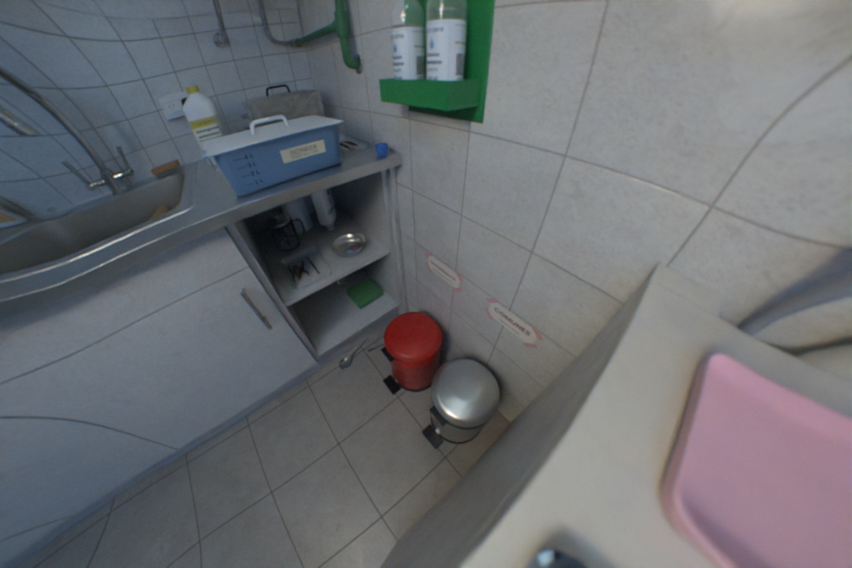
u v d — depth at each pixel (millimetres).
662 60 212
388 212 837
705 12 172
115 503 656
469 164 508
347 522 684
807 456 134
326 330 1083
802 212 178
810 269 187
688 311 243
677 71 206
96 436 487
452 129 498
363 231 1058
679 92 214
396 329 891
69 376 398
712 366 184
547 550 110
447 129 508
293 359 872
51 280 317
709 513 117
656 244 303
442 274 802
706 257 259
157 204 690
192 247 481
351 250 954
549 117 342
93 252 379
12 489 438
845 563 108
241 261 573
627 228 327
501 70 361
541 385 654
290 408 973
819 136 159
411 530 569
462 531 180
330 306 1188
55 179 538
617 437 161
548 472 150
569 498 137
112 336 432
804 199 175
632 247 332
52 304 337
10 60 439
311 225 1099
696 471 133
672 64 207
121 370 472
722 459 135
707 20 173
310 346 927
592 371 247
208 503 684
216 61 675
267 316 705
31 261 452
